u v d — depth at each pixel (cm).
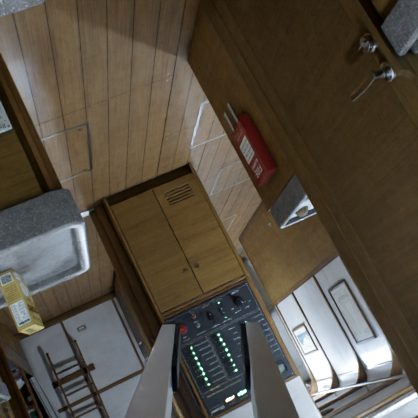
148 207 449.0
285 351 431.9
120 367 726.9
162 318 427.9
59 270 201.0
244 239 795.3
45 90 286.4
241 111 284.2
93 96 311.5
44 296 624.2
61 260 192.1
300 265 659.2
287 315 760.6
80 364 721.8
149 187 456.8
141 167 428.7
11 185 159.3
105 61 287.7
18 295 174.4
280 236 678.3
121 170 416.9
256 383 21.9
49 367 716.8
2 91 166.8
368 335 574.3
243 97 275.9
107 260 610.8
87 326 736.1
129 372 726.5
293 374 428.0
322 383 739.1
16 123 164.5
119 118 346.5
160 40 293.2
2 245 152.9
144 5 262.6
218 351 425.6
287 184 270.3
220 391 417.8
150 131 381.5
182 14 282.0
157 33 286.6
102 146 369.2
